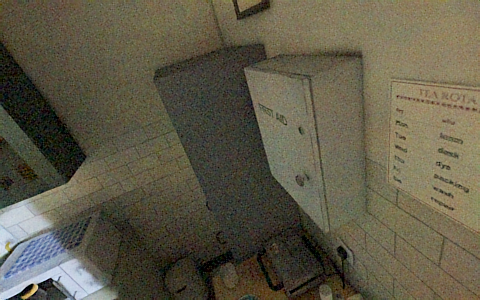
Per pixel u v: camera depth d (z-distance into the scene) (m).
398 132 0.450
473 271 0.430
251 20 0.900
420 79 0.376
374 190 0.597
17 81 1.056
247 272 1.171
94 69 1.223
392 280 0.687
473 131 0.333
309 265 1.004
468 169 0.360
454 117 0.348
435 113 0.371
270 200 1.179
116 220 1.576
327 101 0.473
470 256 0.423
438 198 0.427
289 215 1.270
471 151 0.346
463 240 0.422
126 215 1.589
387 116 0.466
